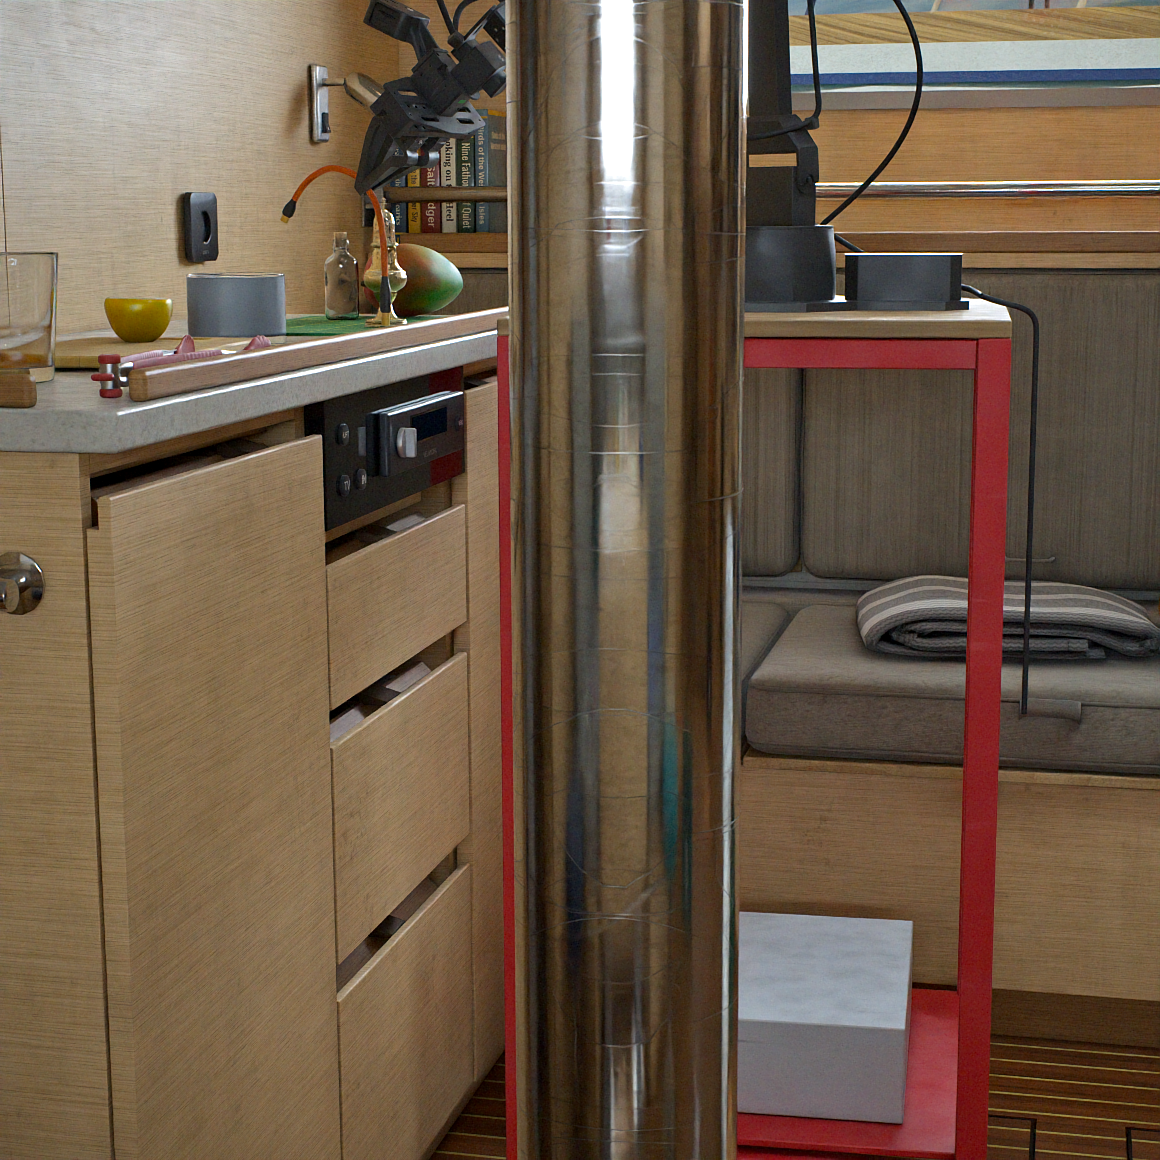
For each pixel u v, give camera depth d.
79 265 2.324
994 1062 2.646
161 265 2.531
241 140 2.756
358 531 2.030
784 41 2.097
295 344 1.735
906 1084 2.212
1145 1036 2.689
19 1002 1.502
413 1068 2.141
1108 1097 2.540
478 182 3.247
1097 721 2.558
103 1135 1.504
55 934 1.486
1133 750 2.554
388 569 2.006
